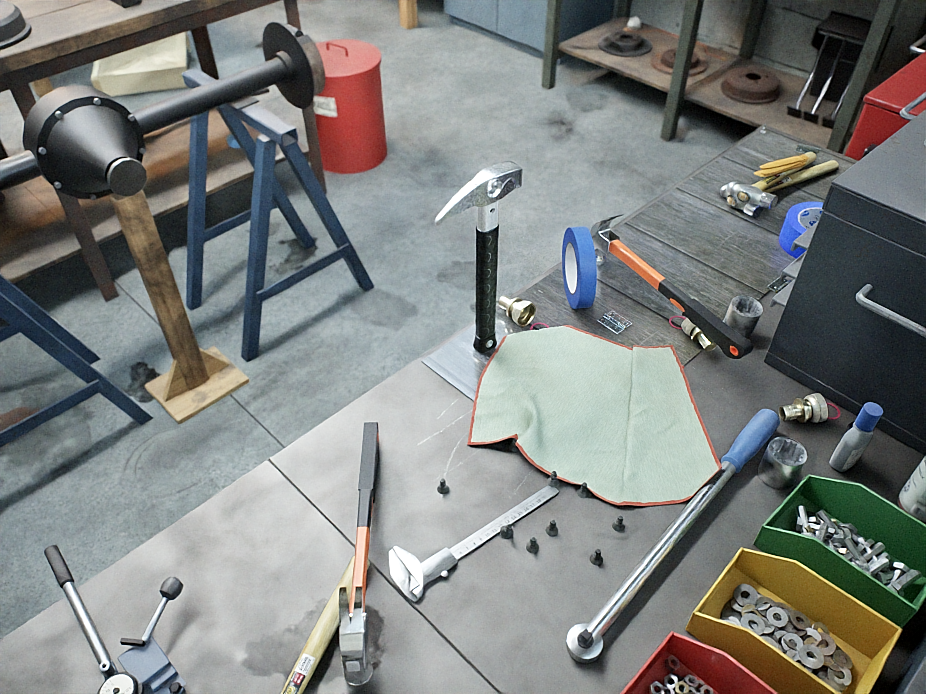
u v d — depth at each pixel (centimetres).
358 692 78.3
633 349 111.9
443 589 86.3
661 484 96.0
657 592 85.8
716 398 106.3
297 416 222.1
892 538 87.1
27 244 249.3
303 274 234.5
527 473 97.6
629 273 125.5
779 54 341.9
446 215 91.2
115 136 178.0
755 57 350.7
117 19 213.7
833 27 286.1
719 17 353.6
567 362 110.9
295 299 259.0
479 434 101.8
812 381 106.3
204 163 230.2
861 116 172.9
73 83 375.5
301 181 218.5
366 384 230.8
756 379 108.8
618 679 79.0
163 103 194.4
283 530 92.0
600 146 328.2
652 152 324.3
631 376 108.1
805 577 80.2
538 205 297.2
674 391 106.8
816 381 105.8
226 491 96.0
